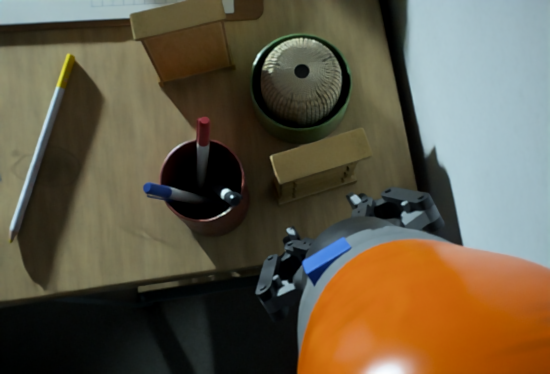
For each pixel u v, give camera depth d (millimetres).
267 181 635
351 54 661
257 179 636
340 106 647
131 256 622
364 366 191
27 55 666
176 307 1458
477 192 502
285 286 441
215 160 613
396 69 706
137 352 1438
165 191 514
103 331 1449
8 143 647
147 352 1438
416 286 216
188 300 1460
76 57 665
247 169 638
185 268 619
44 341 1446
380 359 189
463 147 519
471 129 494
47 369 1433
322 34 666
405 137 643
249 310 1454
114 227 628
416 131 660
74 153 644
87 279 618
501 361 172
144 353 1438
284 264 480
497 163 451
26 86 659
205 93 655
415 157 681
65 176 639
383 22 734
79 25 669
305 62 580
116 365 1433
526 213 414
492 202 472
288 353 1434
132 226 628
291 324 1447
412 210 443
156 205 632
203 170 562
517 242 436
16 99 656
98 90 657
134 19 547
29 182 630
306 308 306
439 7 526
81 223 629
